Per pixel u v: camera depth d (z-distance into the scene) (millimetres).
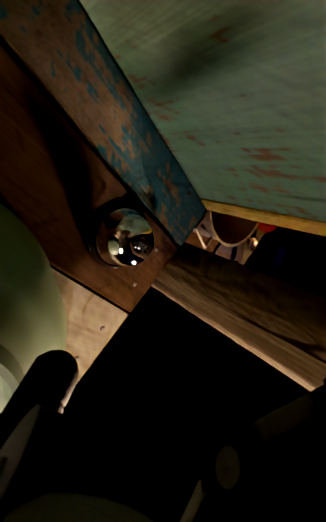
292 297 265
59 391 72
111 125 252
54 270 264
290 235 2577
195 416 2497
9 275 128
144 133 278
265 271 2455
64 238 259
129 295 340
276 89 166
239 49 159
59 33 202
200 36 168
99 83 233
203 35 166
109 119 249
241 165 252
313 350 227
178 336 1867
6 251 134
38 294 143
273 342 255
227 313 300
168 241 354
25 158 215
